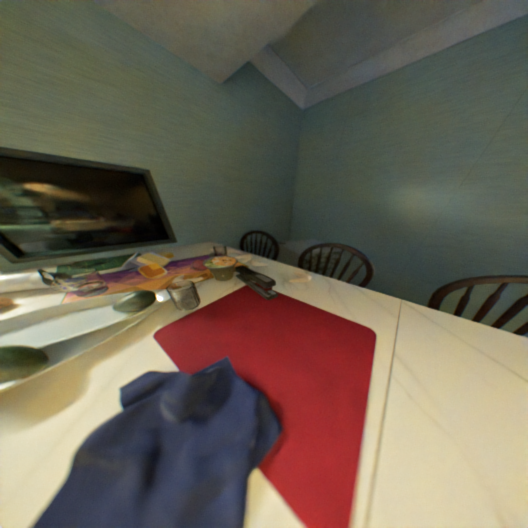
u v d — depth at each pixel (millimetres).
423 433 199
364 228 1446
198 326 362
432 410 222
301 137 1451
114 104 636
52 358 277
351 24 779
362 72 1014
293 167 1566
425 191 1090
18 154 535
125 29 585
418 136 1002
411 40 834
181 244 1071
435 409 223
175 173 880
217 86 855
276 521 141
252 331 352
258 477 163
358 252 782
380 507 149
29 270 634
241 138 1068
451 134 919
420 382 258
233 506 144
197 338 329
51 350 292
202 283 567
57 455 174
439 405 228
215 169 1029
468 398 238
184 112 801
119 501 147
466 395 242
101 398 226
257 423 198
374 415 215
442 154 972
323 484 159
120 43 589
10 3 440
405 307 458
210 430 195
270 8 527
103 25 551
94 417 206
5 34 451
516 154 818
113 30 568
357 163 1267
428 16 739
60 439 186
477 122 849
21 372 221
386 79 984
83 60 551
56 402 220
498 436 198
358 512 146
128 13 551
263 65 963
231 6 524
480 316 581
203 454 174
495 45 734
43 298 454
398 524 141
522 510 149
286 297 489
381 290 1600
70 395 228
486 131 844
